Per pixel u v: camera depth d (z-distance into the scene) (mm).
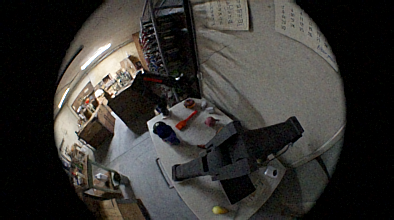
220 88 709
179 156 487
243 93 530
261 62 313
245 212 205
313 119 162
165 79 508
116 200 332
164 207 705
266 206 492
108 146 1428
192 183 373
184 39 609
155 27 367
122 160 1213
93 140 1173
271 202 505
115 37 933
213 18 320
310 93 152
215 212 222
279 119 368
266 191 255
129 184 892
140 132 1683
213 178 136
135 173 1063
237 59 422
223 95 725
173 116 714
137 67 2379
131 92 1613
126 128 1805
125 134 1674
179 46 725
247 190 265
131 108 1814
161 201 774
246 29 244
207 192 331
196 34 526
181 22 475
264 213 410
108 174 765
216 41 448
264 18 142
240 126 130
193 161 216
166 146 539
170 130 561
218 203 279
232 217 202
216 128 593
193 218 593
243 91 522
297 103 235
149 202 729
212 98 903
